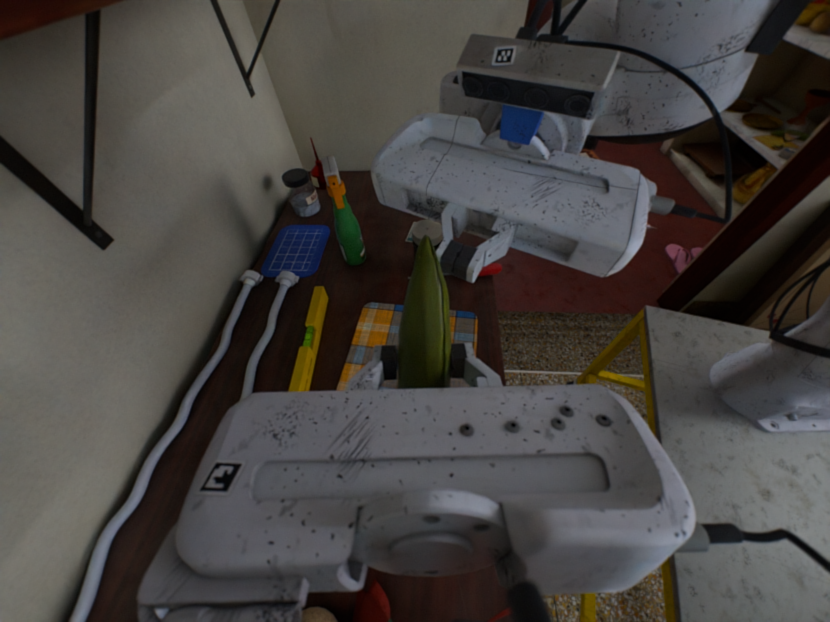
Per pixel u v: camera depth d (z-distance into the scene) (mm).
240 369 551
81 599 362
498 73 185
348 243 637
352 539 104
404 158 240
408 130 247
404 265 688
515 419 141
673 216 1921
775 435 623
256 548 103
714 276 1265
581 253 201
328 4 674
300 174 748
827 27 1423
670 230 1846
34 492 344
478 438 134
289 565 101
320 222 795
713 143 2222
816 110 1778
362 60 751
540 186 211
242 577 107
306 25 705
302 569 103
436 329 181
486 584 365
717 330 773
